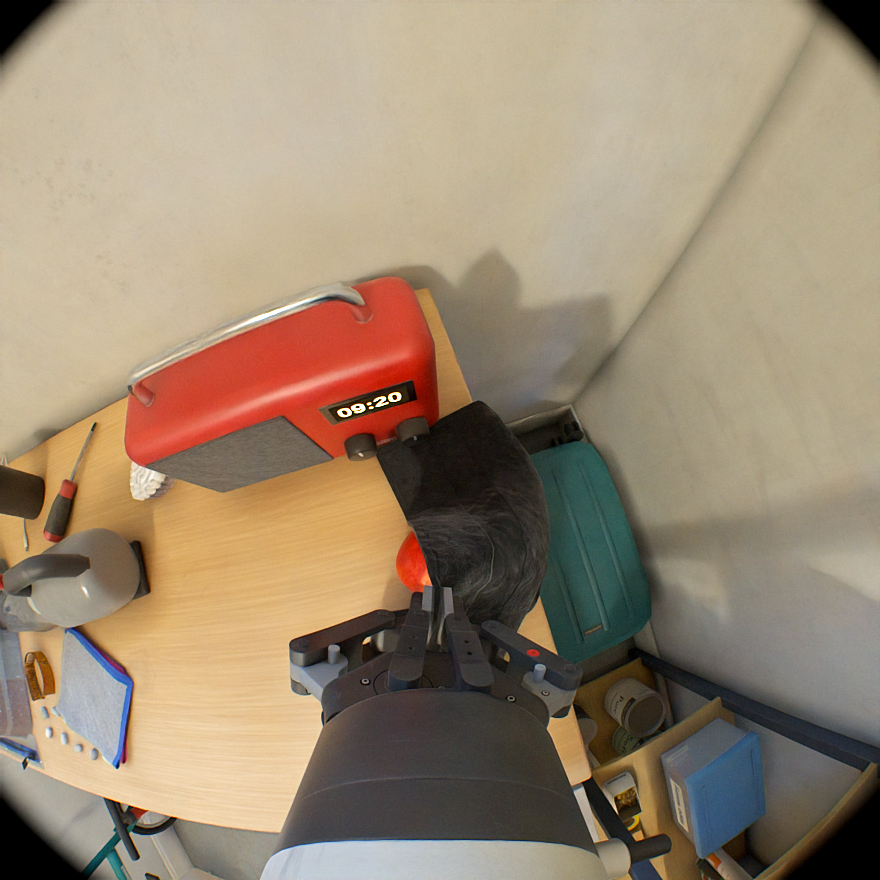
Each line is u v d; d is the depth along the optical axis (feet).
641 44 0.507
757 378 1.331
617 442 3.041
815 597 1.009
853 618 0.745
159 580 0.939
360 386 0.675
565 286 1.696
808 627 1.026
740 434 1.540
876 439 0.688
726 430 1.652
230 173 0.689
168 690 0.782
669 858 0.986
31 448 1.238
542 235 1.302
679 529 2.301
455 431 1.091
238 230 0.875
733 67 0.507
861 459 0.770
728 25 0.369
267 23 0.362
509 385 2.781
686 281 1.636
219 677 0.822
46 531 0.882
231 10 0.302
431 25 0.466
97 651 0.779
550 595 2.712
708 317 1.565
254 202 0.810
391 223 1.072
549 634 0.881
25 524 0.991
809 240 0.781
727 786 0.957
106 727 0.644
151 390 0.640
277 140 0.658
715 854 0.805
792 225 0.831
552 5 0.423
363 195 0.930
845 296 0.708
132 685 0.762
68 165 0.400
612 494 3.010
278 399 0.638
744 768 0.987
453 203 1.056
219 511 1.037
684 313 1.752
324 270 1.178
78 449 1.143
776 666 1.217
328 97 0.594
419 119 0.726
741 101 0.632
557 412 3.842
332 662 0.367
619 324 2.275
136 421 0.613
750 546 1.538
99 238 0.632
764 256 1.047
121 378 1.202
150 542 0.991
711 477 1.859
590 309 1.983
